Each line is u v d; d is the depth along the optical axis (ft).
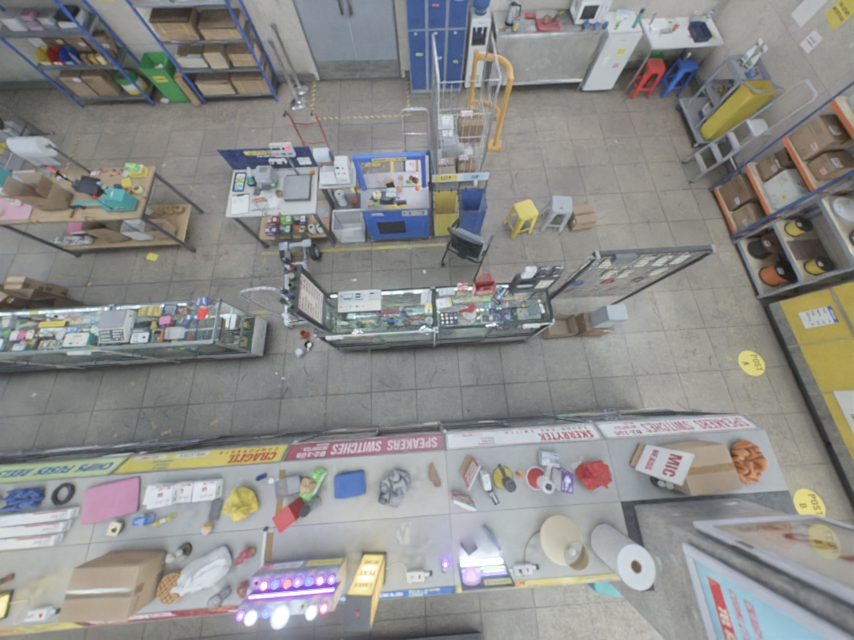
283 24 14.830
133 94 16.280
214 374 12.109
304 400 11.811
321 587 5.839
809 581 3.784
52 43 14.549
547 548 5.975
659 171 15.475
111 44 14.793
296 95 16.335
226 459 7.148
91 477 6.869
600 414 9.866
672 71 17.790
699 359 12.421
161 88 15.996
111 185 11.597
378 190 11.896
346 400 11.820
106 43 14.644
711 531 5.066
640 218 14.572
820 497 10.885
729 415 7.767
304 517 6.639
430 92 17.103
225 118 16.434
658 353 12.489
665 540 5.903
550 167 15.525
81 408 11.679
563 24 14.525
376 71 17.141
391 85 17.322
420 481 6.872
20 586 6.248
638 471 6.968
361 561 6.138
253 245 13.978
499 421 10.764
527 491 6.823
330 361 12.300
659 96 17.149
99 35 14.416
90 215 11.166
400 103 16.883
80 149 15.673
